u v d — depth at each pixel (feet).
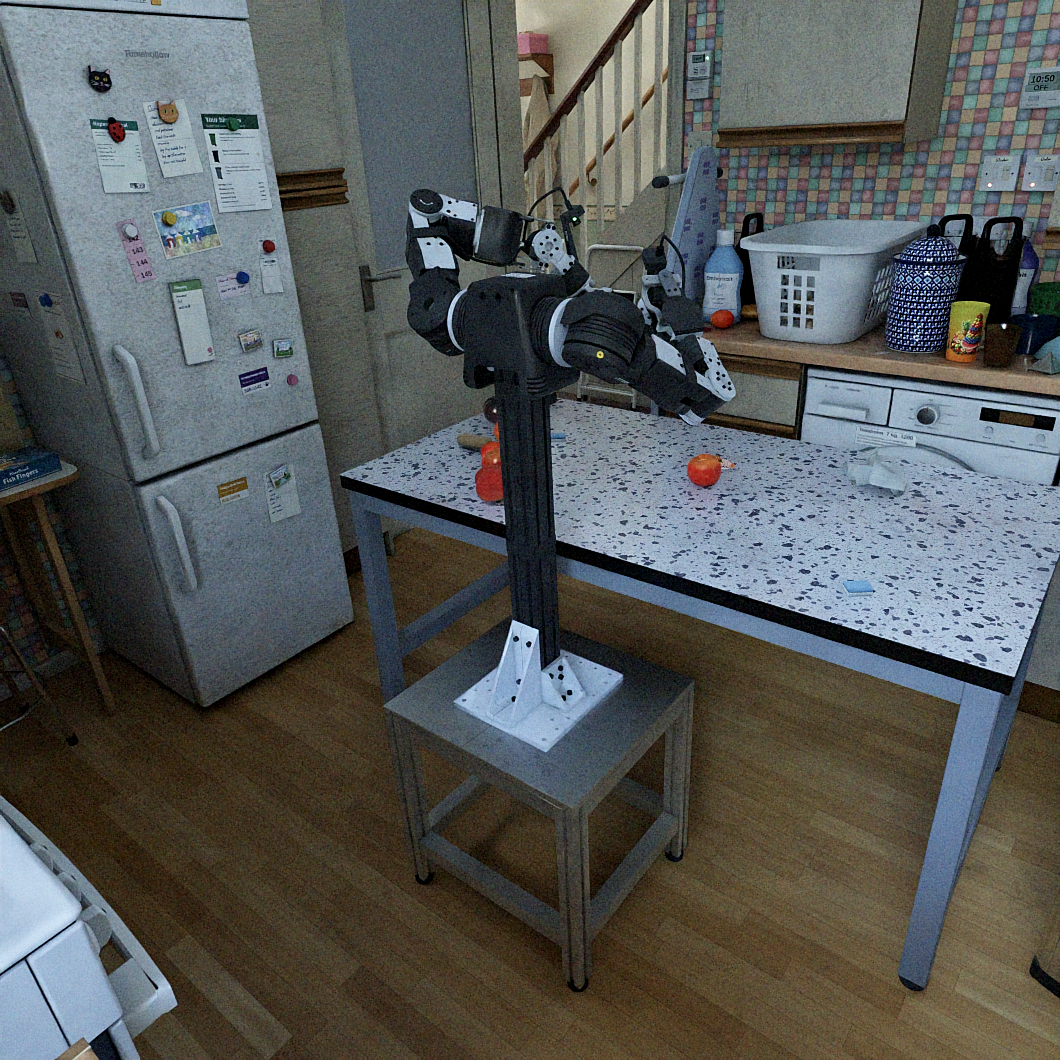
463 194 10.007
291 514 7.530
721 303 7.606
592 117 16.310
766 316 7.037
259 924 5.450
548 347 3.778
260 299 6.758
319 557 7.938
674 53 8.325
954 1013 4.680
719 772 6.494
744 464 6.079
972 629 4.030
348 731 7.172
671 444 6.529
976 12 6.723
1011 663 3.771
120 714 7.553
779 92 6.934
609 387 15.166
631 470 6.086
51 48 5.169
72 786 6.728
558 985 4.955
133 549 6.912
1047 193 6.888
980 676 3.777
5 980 2.018
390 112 8.905
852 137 6.691
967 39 6.828
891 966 4.956
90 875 5.891
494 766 4.502
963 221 7.266
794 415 7.058
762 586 4.498
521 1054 4.598
